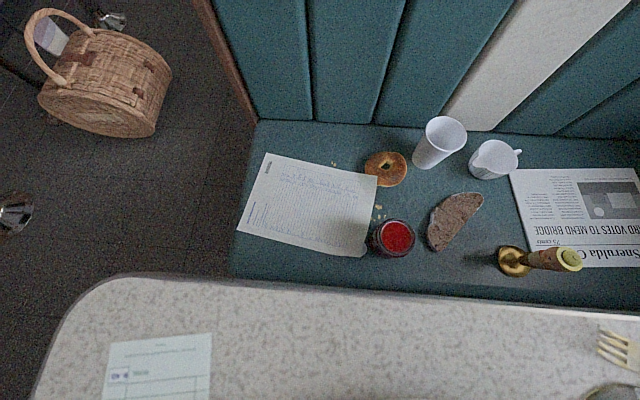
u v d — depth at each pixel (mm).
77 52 890
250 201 528
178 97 1195
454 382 176
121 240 964
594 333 186
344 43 385
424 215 514
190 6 1415
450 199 512
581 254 478
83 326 191
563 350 182
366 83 458
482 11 326
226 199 1016
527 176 534
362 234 492
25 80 1007
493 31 354
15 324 867
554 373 178
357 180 538
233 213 996
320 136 581
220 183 1040
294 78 460
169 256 941
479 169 491
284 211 519
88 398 175
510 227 504
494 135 578
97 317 193
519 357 181
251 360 182
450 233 489
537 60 387
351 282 478
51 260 941
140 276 203
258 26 371
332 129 587
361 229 502
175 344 185
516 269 475
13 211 973
